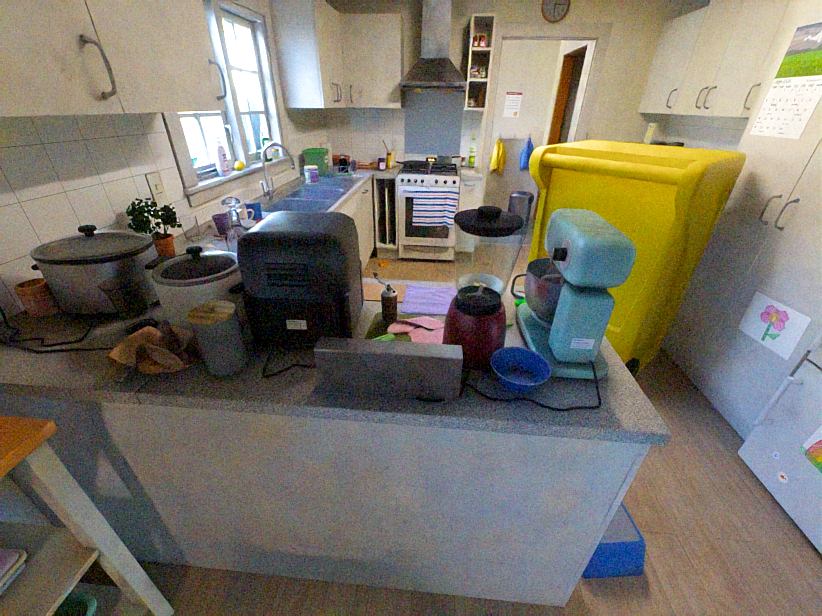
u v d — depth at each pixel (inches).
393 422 30.68
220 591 48.74
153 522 45.77
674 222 64.85
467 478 35.67
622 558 49.71
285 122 110.60
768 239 66.88
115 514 45.57
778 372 63.48
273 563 48.65
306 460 36.46
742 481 64.41
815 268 58.26
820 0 59.91
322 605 47.56
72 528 33.58
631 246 27.68
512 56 181.90
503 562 43.27
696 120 122.12
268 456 36.67
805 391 55.94
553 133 187.12
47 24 33.18
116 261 39.24
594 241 28.09
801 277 60.42
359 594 48.69
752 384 68.49
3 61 30.06
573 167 71.76
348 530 42.64
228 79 81.83
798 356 60.17
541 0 122.81
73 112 35.94
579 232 30.01
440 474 35.72
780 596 49.26
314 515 41.61
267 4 95.84
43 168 44.79
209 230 71.47
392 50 122.96
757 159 70.21
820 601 48.83
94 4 37.42
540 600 47.38
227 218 68.11
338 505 40.12
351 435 33.90
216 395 31.56
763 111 69.39
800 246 60.89
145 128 59.66
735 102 90.37
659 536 55.91
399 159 152.51
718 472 65.92
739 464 67.48
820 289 57.32
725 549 54.41
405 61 135.00
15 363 34.91
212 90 56.94
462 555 43.27
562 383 33.65
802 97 61.91
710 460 68.15
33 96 32.39
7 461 26.42
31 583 32.69
